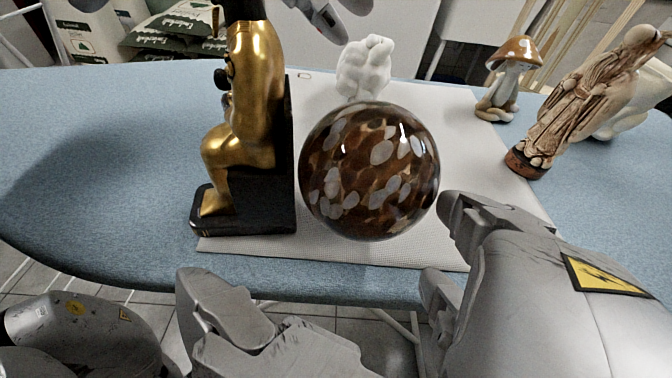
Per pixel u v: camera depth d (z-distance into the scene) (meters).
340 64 0.318
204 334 0.071
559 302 0.051
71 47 1.628
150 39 1.678
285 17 1.550
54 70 0.358
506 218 0.103
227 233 0.211
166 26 1.606
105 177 0.246
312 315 1.003
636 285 0.057
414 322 0.997
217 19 0.121
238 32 0.112
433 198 0.163
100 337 0.362
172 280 0.193
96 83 0.347
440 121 0.364
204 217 0.208
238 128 0.128
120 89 0.344
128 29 1.907
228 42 0.121
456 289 0.154
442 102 0.399
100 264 0.194
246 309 0.075
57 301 0.335
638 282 0.058
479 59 2.190
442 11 1.667
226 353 0.061
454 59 2.292
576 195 0.293
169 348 0.889
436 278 0.168
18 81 0.334
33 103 0.308
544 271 0.059
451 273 0.216
